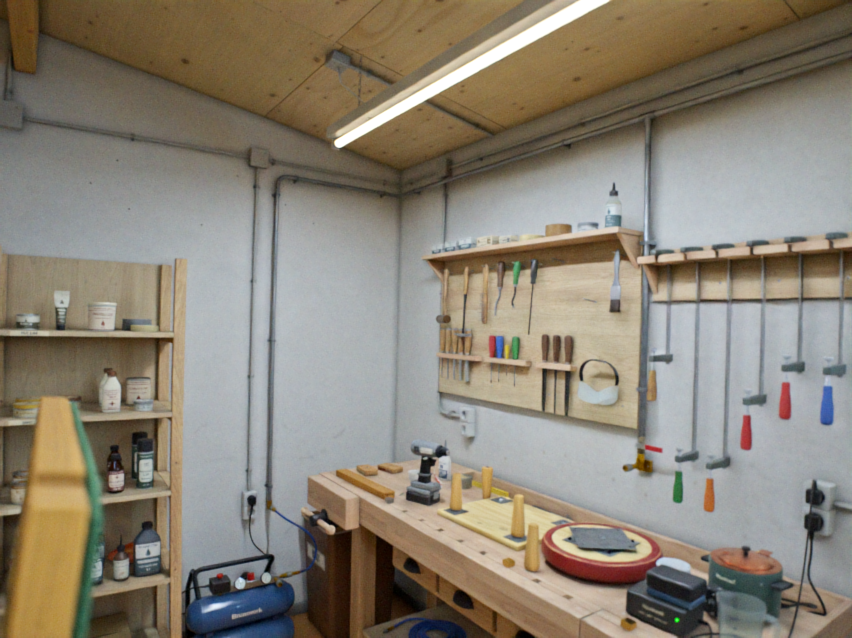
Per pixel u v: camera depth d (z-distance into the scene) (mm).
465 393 2684
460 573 1659
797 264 1509
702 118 1763
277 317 2861
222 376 2707
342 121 2141
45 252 2282
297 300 2921
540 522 1888
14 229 2218
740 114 1661
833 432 1439
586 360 2023
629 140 1991
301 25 1960
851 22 1412
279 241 2862
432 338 2972
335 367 3049
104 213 2407
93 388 2386
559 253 2217
